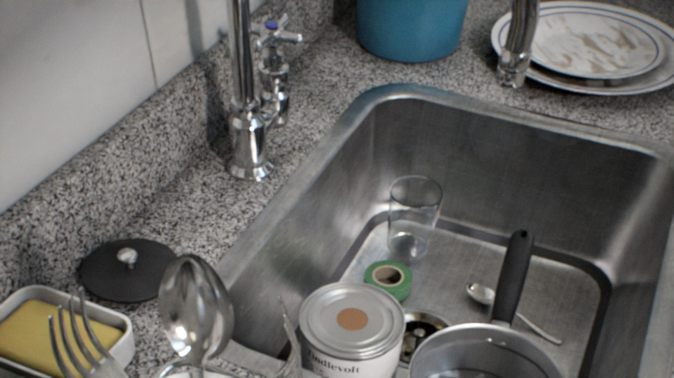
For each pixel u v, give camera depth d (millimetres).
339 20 960
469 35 945
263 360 555
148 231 656
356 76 864
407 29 852
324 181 753
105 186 612
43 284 580
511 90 854
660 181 779
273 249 680
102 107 607
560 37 925
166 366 396
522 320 826
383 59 894
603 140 791
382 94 836
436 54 885
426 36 860
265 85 705
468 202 910
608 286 863
